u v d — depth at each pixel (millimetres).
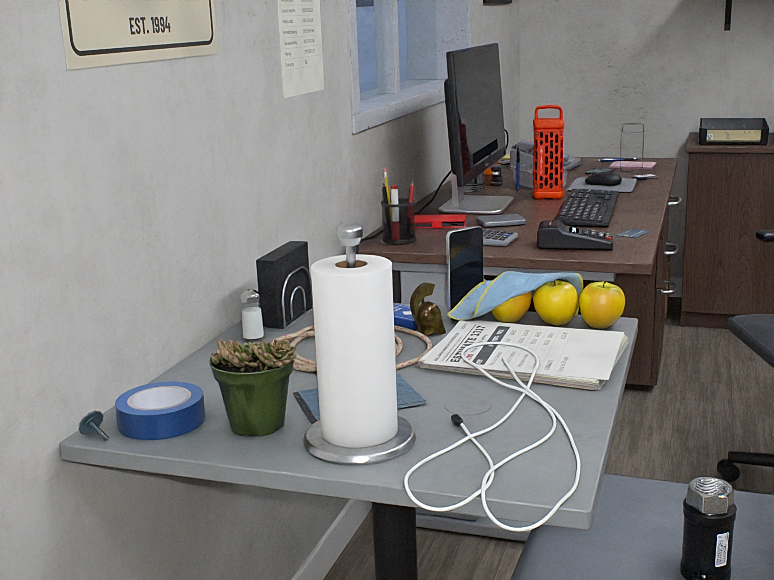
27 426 1223
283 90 1899
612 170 3163
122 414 1264
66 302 1285
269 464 1177
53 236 1252
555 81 4182
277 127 1885
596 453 1172
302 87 1986
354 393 1164
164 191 1503
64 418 1294
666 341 3709
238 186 1741
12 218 1175
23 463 1219
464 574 2226
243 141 1750
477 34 3434
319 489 1144
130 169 1411
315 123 2065
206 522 1693
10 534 1202
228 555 1782
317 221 2106
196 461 1193
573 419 1272
